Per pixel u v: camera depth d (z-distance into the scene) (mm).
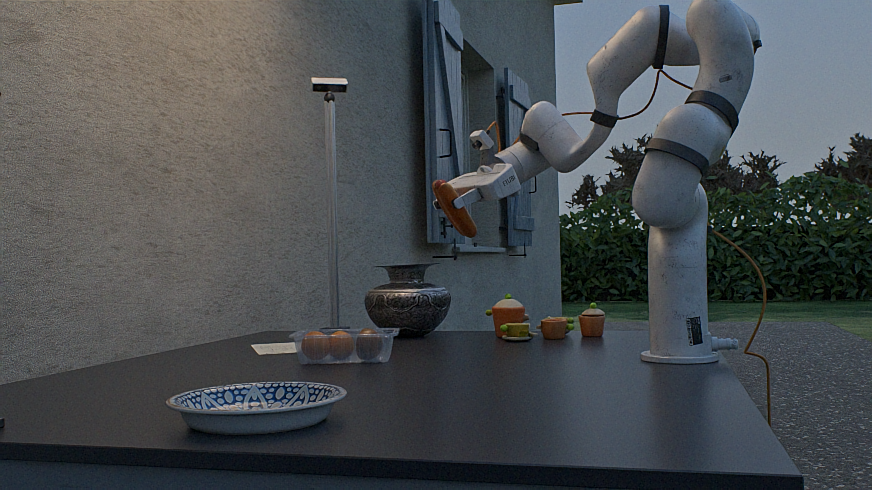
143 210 1763
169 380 1293
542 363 1390
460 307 4334
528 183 5821
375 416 957
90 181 1605
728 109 1325
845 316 11218
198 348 1767
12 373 1405
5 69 1407
